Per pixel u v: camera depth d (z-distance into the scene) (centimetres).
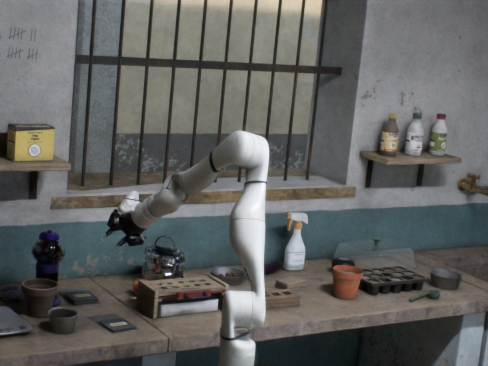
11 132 313.2
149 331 300.7
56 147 332.0
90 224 344.7
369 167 404.5
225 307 247.9
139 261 358.1
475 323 374.1
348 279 347.4
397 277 367.5
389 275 371.4
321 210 397.1
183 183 273.9
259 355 396.3
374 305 347.3
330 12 407.4
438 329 381.3
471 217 442.7
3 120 320.5
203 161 268.4
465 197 438.0
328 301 346.8
